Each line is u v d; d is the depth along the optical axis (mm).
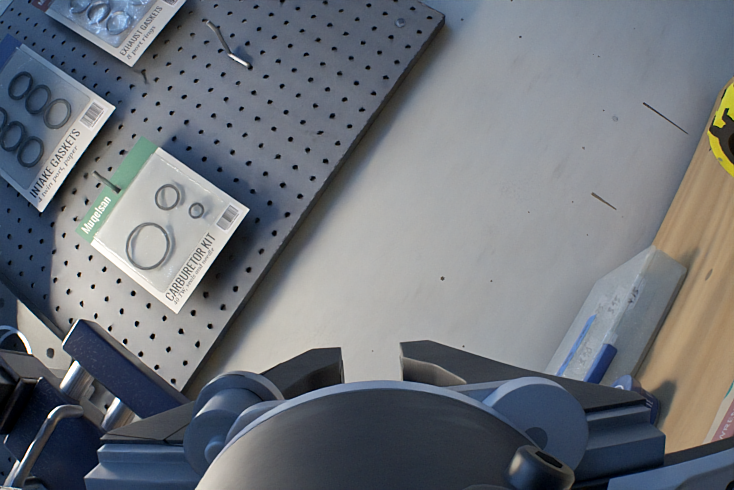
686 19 745
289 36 762
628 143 714
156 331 694
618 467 91
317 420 66
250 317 708
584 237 694
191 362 682
